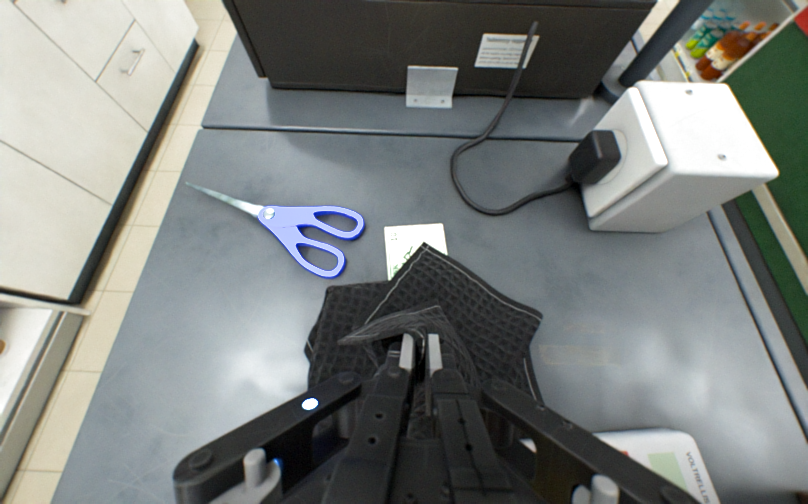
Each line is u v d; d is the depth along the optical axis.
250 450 0.076
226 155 0.333
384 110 0.363
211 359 0.248
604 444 0.078
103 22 1.106
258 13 0.292
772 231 1.099
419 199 0.313
